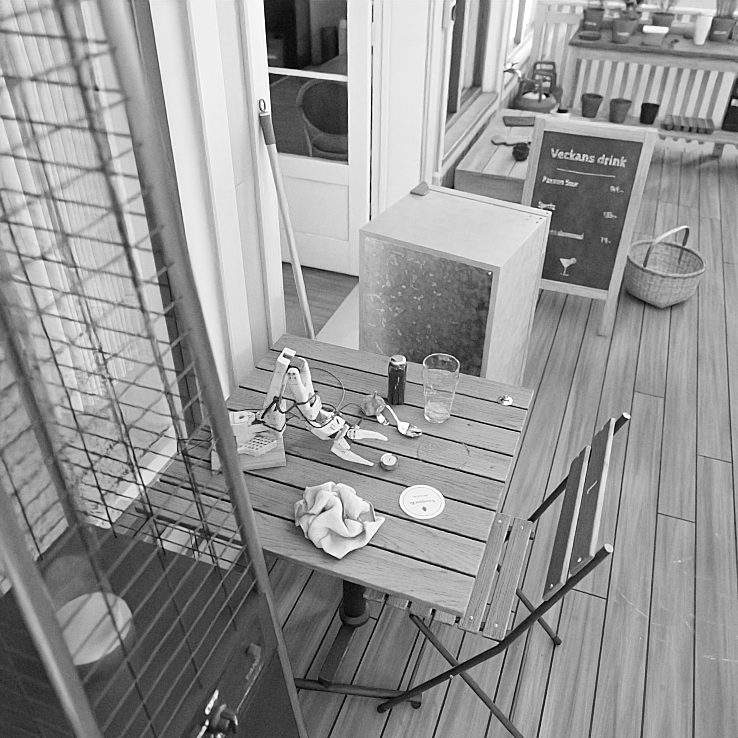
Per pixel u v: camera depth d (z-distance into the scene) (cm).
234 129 169.1
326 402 174.6
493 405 174.3
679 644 204.7
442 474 155.1
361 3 296.8
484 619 210.6
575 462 166.4
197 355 87.7
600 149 303.2
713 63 452.6
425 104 315.8
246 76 169.2
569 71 483.6
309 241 372.6
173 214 76.6
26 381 62.7
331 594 217.1
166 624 113.5
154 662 108.3
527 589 219.2
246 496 105.1
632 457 266.9
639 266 343.1
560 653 202.0
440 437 165.2
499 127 413.7
